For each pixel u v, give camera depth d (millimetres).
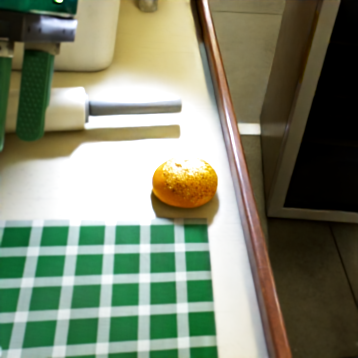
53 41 501
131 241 684
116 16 857
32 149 763
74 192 725
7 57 451
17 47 839
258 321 642
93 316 611
